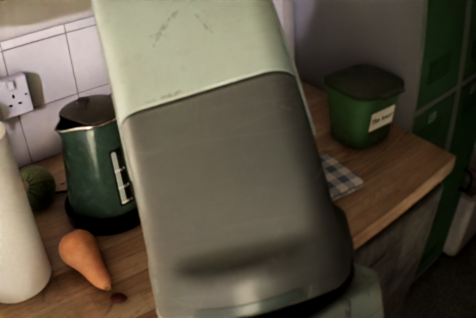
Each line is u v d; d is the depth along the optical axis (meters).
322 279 0.143
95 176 0.770
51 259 0.769
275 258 0.146
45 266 0.713
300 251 0.145
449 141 1.157
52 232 0.835
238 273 0.146
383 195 0.771
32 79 0.993
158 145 0.169
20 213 0.642
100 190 0.780
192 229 0.161
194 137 0.165
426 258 1.465
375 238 0.762
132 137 0.175
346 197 0.790
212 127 0.163
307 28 1.233
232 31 0.164
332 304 0.149
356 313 0.148
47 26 0.971
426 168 0.811
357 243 0.713
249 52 0.162
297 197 0.150
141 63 0.175
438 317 1.345
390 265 0.847
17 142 1.033
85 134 0.742
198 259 0.159
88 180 0.775
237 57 0.163
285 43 0.167
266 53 0.160
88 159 0.759
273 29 0.164
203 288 0.151
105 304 0.663
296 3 1.240
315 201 0.150
